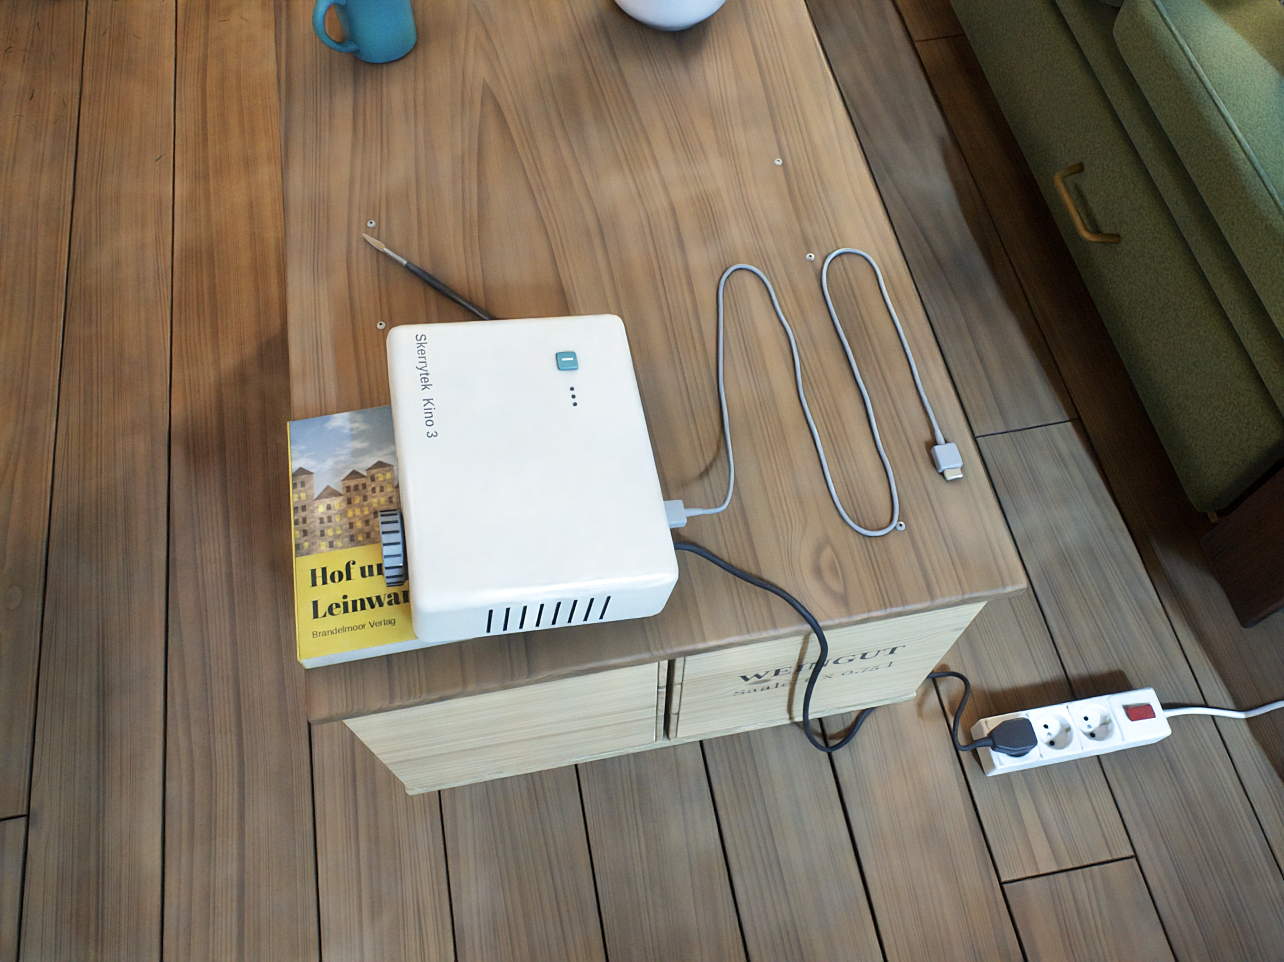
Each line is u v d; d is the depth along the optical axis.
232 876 1.139
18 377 1.438
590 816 1.163
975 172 1.580
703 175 1.031
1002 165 1.586
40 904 1.129
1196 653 1.237
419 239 0.999
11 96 1.682
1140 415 1.385
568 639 0.816
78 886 1.137
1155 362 1.248
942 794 1.168
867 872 1.132
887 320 0.949
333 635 0.797
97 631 1.269
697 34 1.121
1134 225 1.242
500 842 1.152
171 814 1.170
